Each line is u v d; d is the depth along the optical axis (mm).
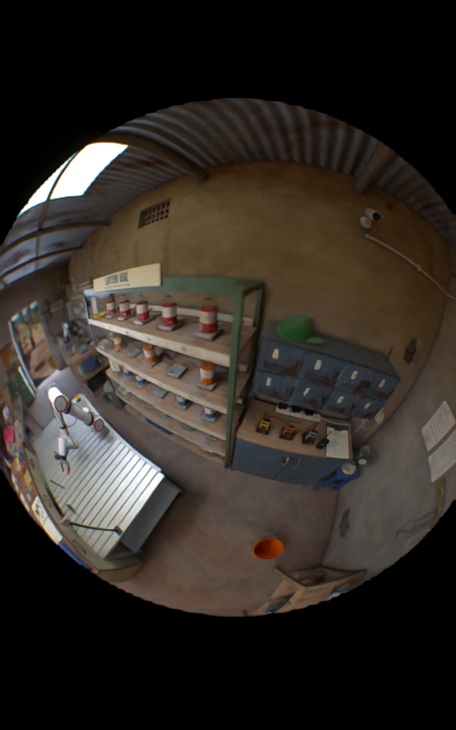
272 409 1197
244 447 1039
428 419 386
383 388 593
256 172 437
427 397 465
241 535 775
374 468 771
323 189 387
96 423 790
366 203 313
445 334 315
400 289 496
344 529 516
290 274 770
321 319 831
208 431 1104
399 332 617
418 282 387
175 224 782
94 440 805
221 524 885
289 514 967
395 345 667
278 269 779
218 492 1223
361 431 1097
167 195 639
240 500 1154
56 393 466
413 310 495
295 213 556
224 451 1281
